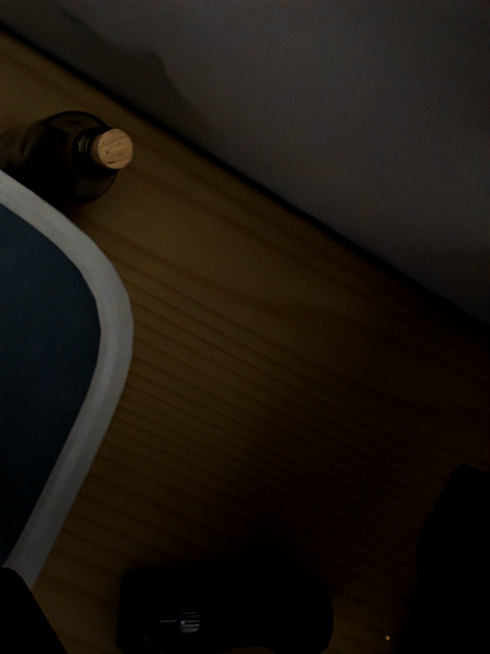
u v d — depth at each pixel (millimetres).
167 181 489
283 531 479
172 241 483
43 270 326
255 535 471
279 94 415
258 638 442
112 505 436
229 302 492
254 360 492
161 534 446
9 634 97
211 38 394
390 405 532
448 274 532
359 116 404
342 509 500
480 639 145
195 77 433
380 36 342
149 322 466
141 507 443
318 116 419
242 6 361
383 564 506
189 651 428
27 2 433
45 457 313
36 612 100
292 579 462
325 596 450
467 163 403
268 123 447
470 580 153
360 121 407
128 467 444
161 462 453
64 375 322
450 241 488
